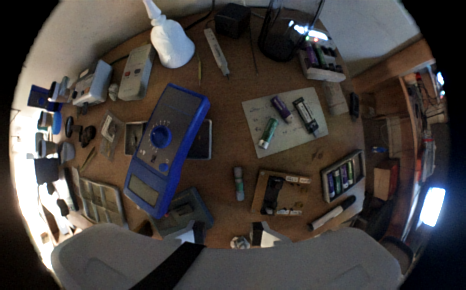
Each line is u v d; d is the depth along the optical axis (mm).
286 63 218
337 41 324
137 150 167
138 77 195
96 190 213
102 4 77
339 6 153
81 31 99
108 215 207
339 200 214
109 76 208
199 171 216
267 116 215
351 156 198
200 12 232
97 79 173
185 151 181
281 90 217
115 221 212
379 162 963
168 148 166
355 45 308
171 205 194
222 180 216
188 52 204
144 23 207
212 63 219
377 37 189
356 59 412
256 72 216
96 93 179
